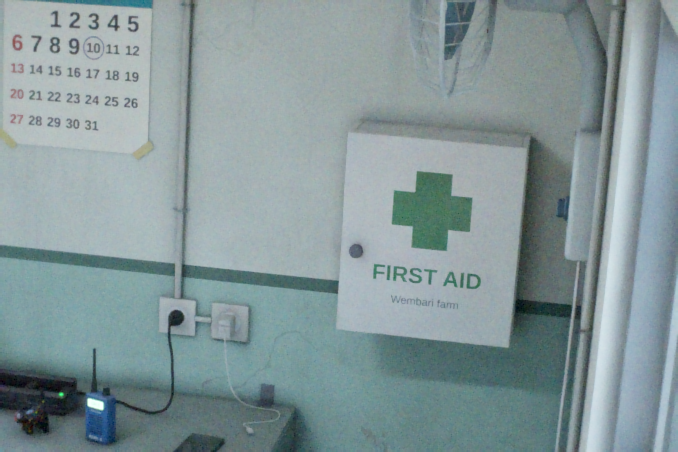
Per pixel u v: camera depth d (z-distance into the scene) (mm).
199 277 3216
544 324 3104
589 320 1995
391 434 3228
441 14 2020
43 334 3318
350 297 3003
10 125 3204
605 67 2178
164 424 3094
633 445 1695
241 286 3204
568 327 3097
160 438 3019
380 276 2981
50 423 3057
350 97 3058
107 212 3217
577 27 2165
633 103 1623
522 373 3140
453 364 3162
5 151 3224
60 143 3193
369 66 3035
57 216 3240
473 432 3193
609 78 1911
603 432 1724
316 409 3244
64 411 3098
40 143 3202
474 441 3198
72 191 3219
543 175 3027
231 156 3135
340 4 3013
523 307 3103
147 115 3142
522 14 2953
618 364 1700
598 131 2196
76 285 3273
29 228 3259
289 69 3066
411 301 2982
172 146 3153
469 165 2892
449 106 3026
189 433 3055
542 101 2989
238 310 3206
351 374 3209
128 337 3282
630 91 1620
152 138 3156
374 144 2915
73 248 3252
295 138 3100
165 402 3216
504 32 2968
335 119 3075
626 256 1667
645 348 1664
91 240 3240
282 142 3108
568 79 2969
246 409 3205
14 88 3181
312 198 3126
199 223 3185
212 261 3201
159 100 3132
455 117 3029
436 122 3039
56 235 3252
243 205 3157
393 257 2966
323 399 3235
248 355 3241
